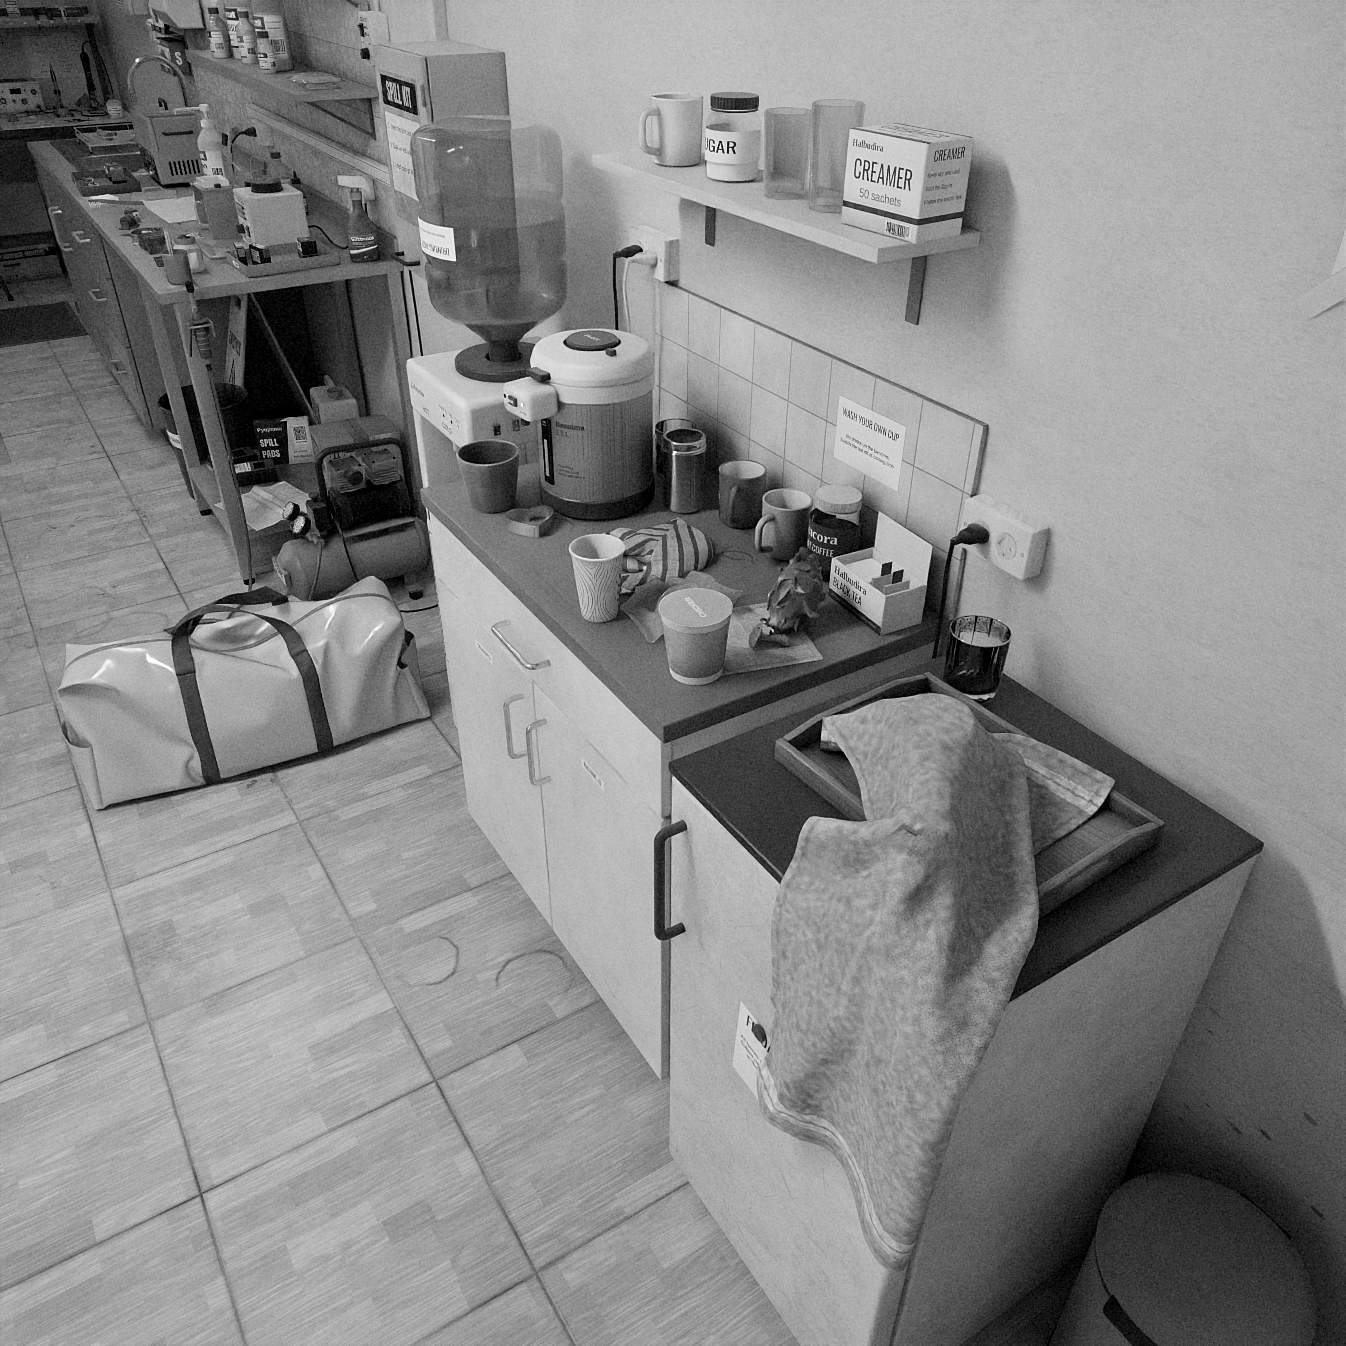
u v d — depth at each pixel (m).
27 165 6.111
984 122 1.329
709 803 1.284
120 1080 1.958
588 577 1.565
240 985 2.133
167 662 2.477
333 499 3.135
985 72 1.306
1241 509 1.197
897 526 1.614
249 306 4.093
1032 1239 1.517
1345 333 1.053
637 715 1.471
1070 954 1.102
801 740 1.349
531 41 2.176
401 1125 1.892
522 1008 2.096
